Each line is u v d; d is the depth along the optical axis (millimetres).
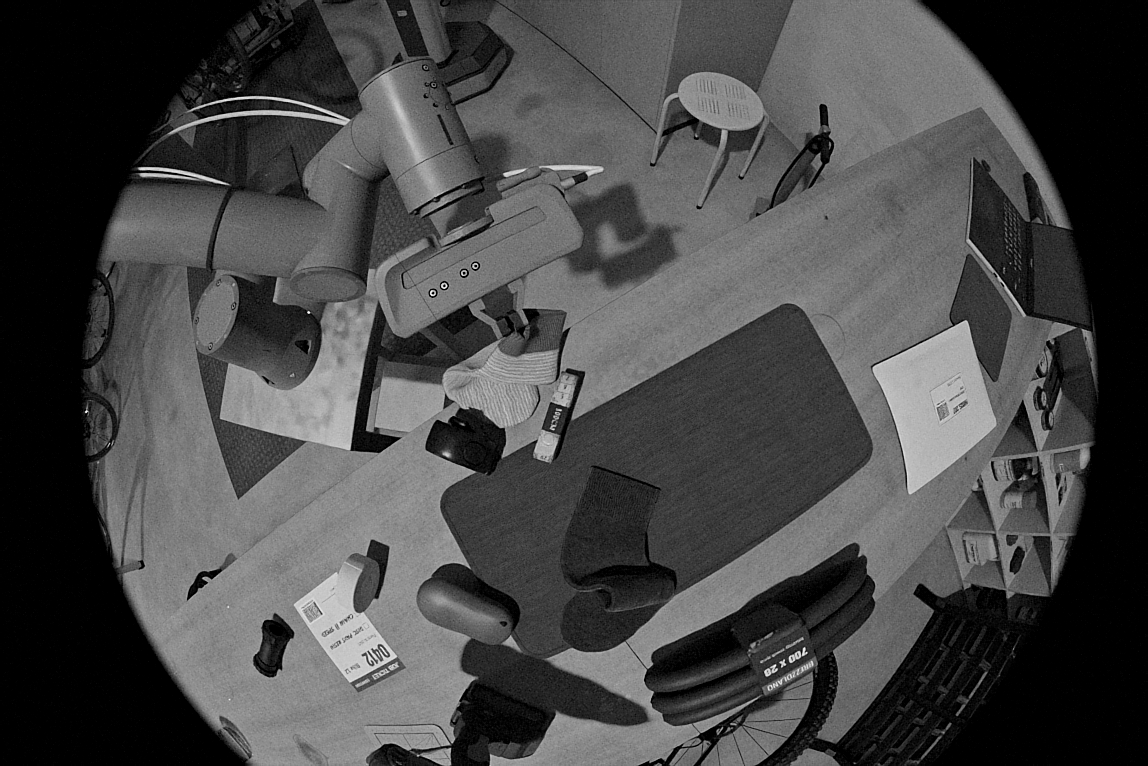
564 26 1583
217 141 1813
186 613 436
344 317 670
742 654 378
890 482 482
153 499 1422
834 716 1283
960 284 527
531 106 1735
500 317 429
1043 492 885
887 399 490
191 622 434
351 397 648
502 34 1848
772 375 501
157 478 1444
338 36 1939
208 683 409
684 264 528
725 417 493
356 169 349
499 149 1692
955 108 796
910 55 806
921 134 588
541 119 1720
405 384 1267
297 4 2187
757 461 484
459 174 339
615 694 443
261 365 554
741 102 1227
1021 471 907
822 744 1229
